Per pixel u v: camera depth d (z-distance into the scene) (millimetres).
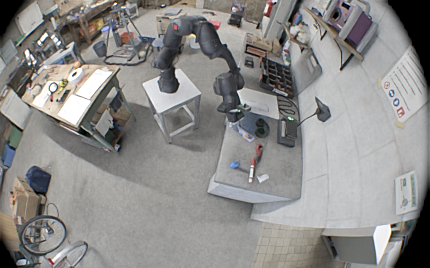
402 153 170
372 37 262
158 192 1395
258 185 748
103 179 1366
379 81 283
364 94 388
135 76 2039
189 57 2325
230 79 658
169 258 1113
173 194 1404
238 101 710
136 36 2618
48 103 813
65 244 914
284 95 1043
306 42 906
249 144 847
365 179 330
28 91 825
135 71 2089
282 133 843
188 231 1260
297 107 1030
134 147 1568
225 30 2974
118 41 2292
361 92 407
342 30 338
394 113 217
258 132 845
